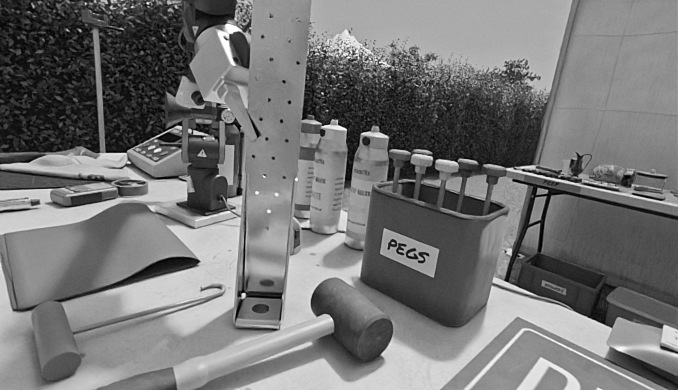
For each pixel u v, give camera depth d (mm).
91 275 473
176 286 485
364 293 527
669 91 2118
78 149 1160
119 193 817
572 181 1914
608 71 2321
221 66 396
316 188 724
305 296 500
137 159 1067
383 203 513
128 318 393
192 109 727
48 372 310
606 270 2414
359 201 660
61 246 544
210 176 727
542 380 382
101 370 333
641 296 1972
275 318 422
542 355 424
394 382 361
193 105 487
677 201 1687
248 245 450
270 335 362
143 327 397
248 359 336
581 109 2442
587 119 2423
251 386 335
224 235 674
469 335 455
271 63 400
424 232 472
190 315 428
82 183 867
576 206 2513
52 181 856
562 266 2265
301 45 398
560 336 476
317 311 422
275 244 454
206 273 529
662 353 408
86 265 497
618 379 399
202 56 414
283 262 461
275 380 346
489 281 512
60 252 525
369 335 370
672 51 2097
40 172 885
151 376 298
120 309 423
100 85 1654
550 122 2593
